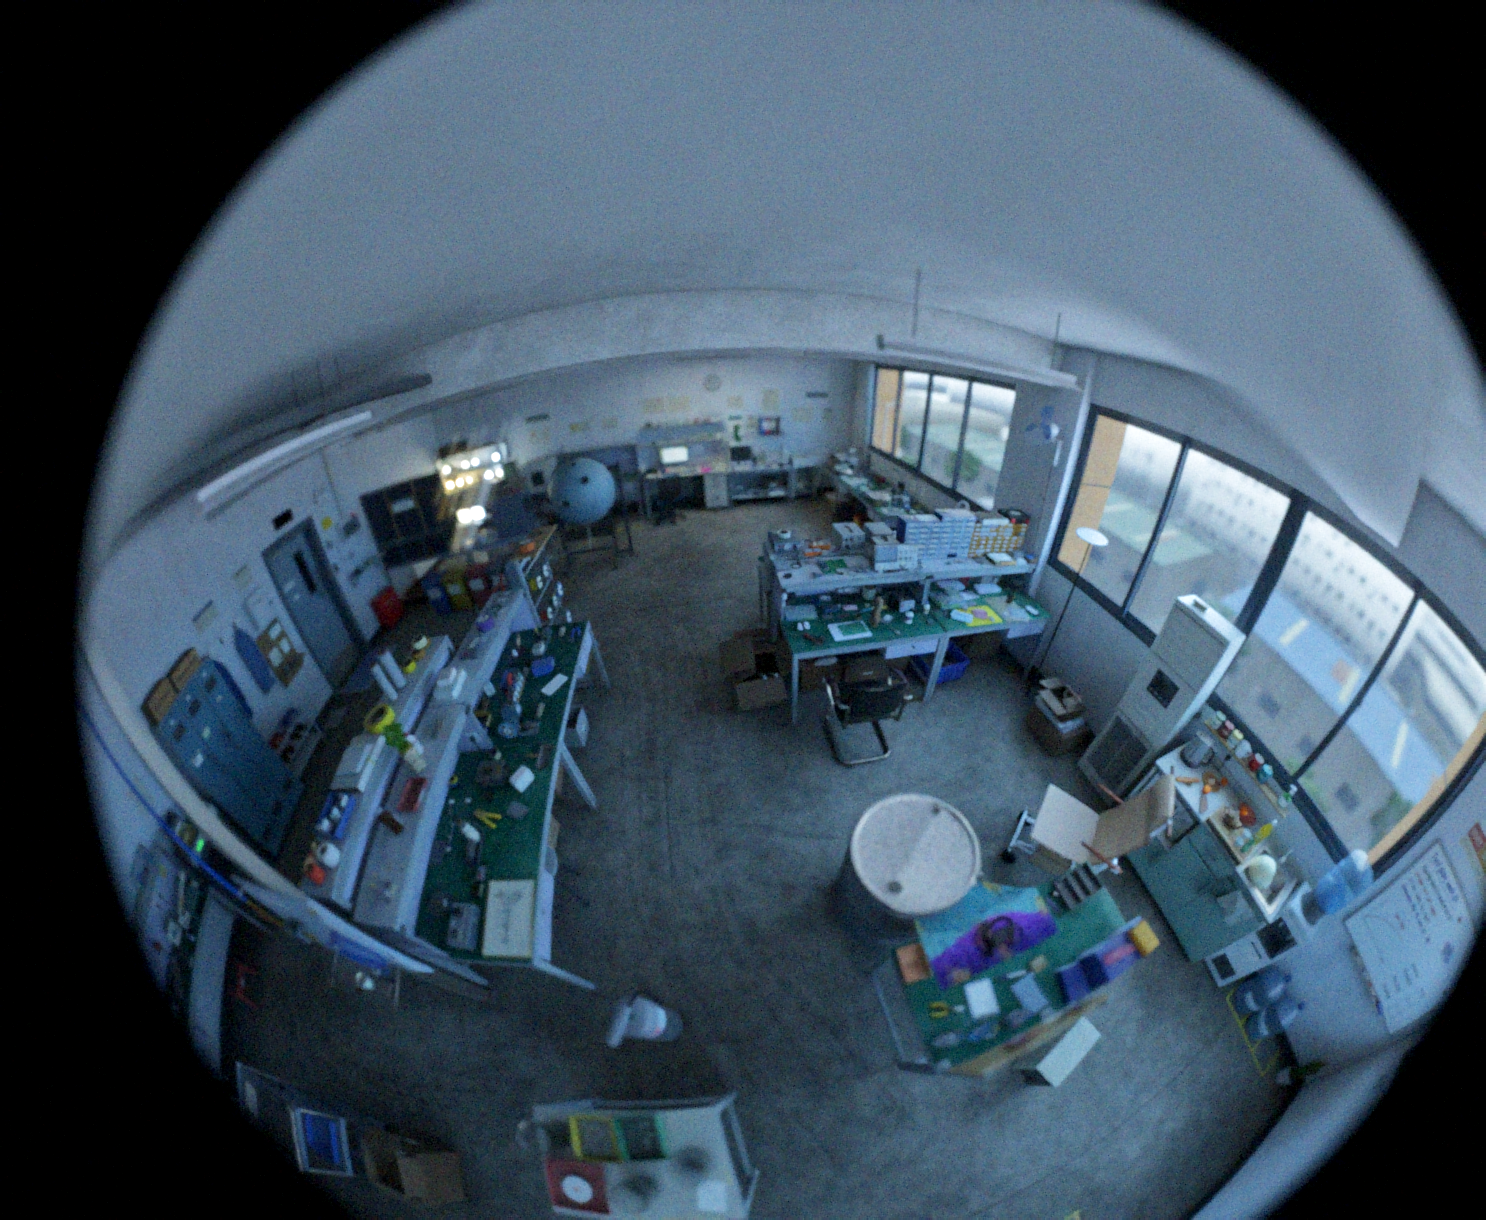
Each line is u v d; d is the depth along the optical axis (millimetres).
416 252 94
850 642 3143
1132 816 1960
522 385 5698
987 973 1378
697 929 2153
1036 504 3546
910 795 2029
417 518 4206
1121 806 2139
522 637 3095
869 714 2919
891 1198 867
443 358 1687
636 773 3045
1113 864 1852
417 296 770
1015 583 3832
